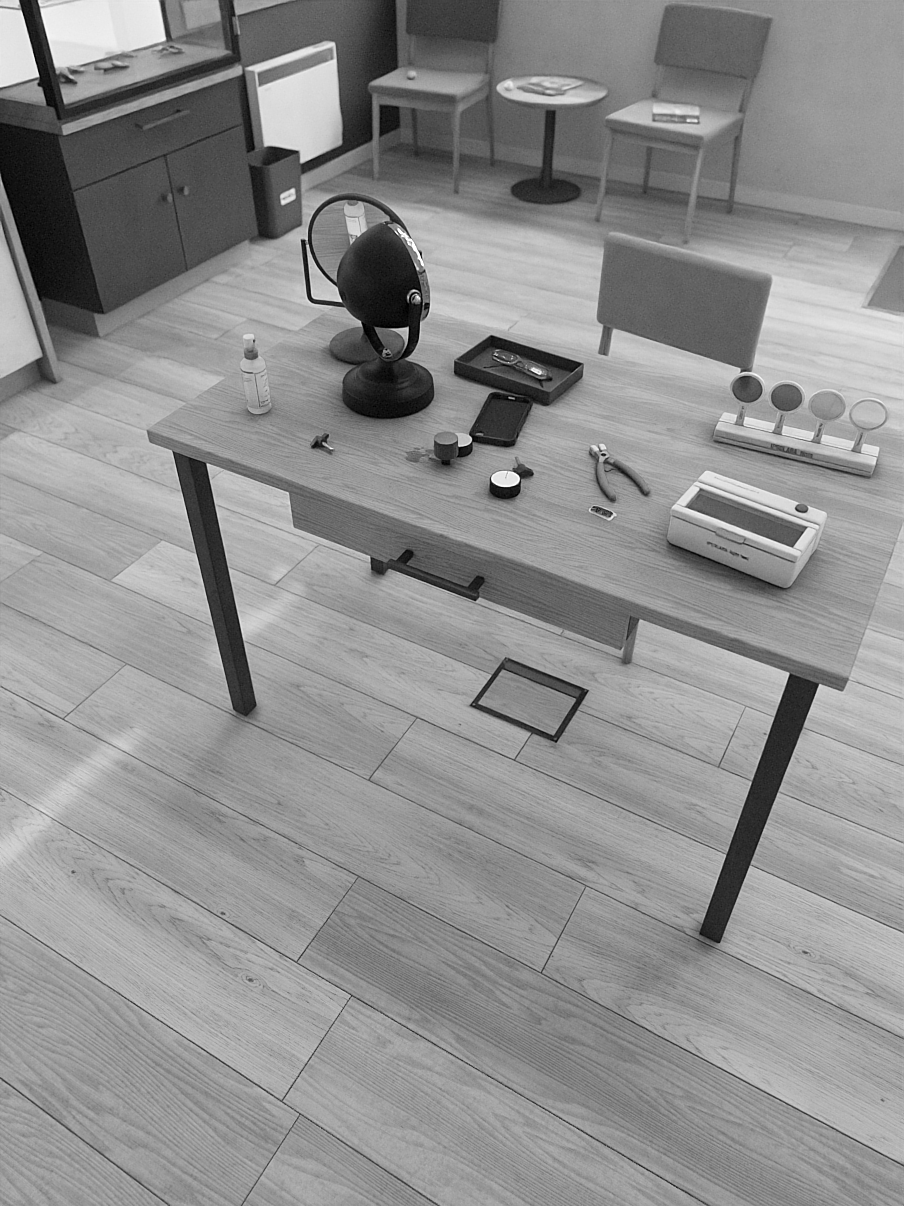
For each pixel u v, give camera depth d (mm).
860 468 1520
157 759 2040
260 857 1858
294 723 2115
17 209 3334
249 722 2119
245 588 2459
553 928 1744
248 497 2761
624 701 2162
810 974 1677
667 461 1559
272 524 2664
